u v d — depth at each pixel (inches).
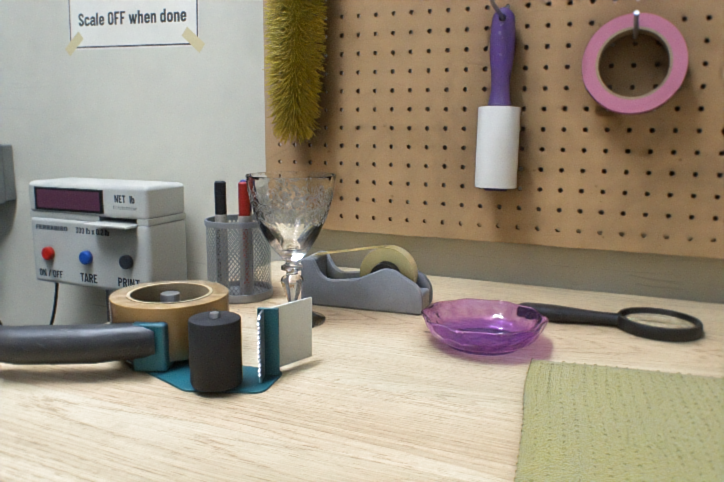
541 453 16.38
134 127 44.31
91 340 20.94
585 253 33.97
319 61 35.93
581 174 31.96
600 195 31.76
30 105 47.80
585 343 25.36
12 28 47.36
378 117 35.65
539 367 22.28
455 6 33.11
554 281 34.82
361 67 35.59
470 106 33.59
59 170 47.64
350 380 21.56
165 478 15.47
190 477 15.52
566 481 15.07
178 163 43.32
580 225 32.35
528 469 15.61
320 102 36.87
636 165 30.92
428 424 18.39
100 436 17.53
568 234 32.64
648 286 33.00
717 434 17.39
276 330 21.44
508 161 31.36
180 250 41.71
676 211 30.54
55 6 45.44
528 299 31.82
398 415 18.96
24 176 49.15
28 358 20.85
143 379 21.51
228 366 20.05
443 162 34.60
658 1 29.49
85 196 40.19
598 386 20.65
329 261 31.99
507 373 22.23
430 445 17.17
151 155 44.10
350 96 36.10
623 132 30.92
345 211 37.30
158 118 43.40
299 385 21.11
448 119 34.14
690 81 29.48
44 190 41.50
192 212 43.48
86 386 20.88
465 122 33.82
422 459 16.44
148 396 20.16
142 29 42.76
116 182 41.14
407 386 21.08
